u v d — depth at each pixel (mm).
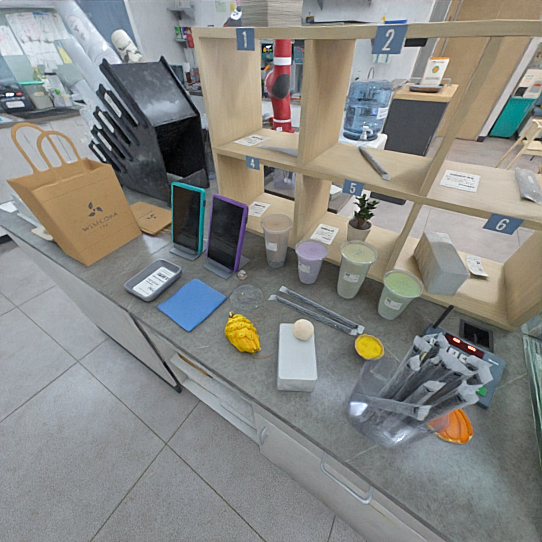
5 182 2219
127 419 1310
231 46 731
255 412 701
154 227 978
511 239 2448
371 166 704
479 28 395
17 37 2549
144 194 1216
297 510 1061
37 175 742
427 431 489
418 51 2650
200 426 1284
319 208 961
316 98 616
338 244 895
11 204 1134
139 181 1143
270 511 1059
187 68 3966
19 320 1767
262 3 571
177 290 759
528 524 401
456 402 306
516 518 407
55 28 2743
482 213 530
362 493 589
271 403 526
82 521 1050
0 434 1276
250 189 1081
